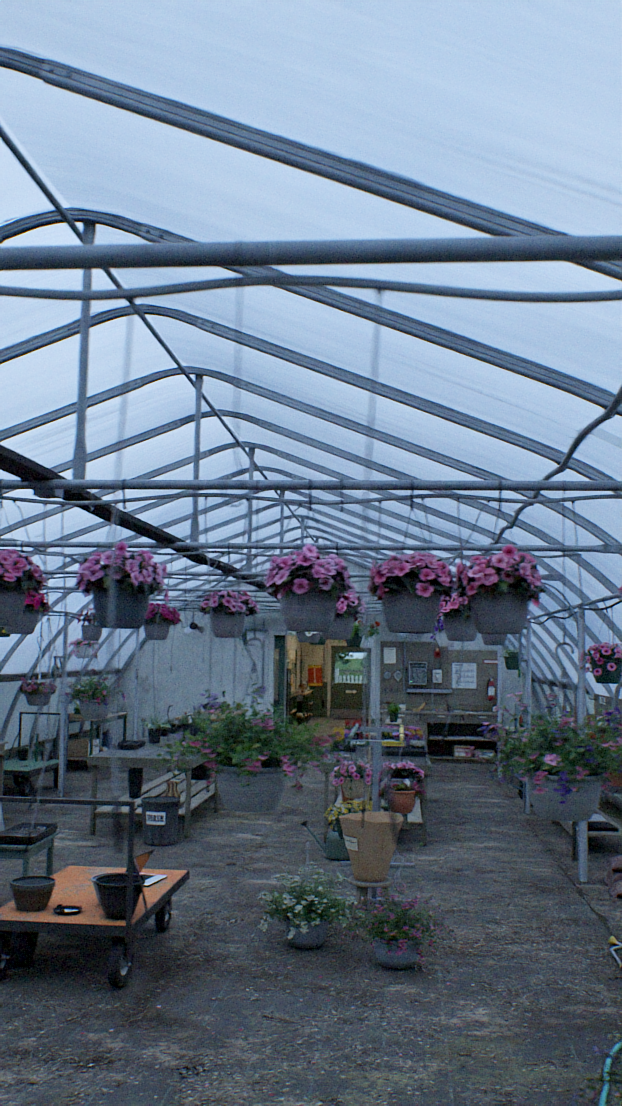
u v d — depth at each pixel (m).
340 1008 5.424
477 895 8.035
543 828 11.200
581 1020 5.293
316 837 9.530
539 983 5.888
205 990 5.675
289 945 6.580
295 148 3.020
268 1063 4.678
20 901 5.903
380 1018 5.284
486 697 18.371
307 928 6.276
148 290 1.784
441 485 4.117
